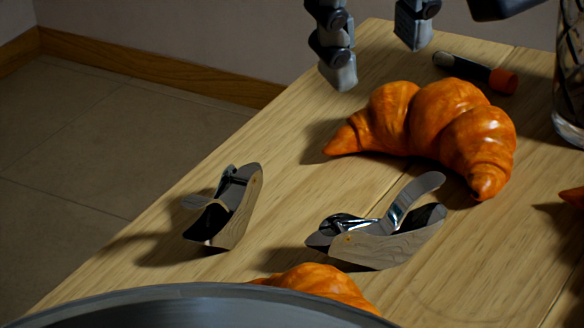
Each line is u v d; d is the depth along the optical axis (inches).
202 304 17.54
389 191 30.27
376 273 27.38
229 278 27.55
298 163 31.69
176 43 103.76
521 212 29.13
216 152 32.43
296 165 31.61
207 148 97.08
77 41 110.38
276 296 17.34
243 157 32.12
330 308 17.04
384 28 38.47
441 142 30.11
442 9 86.82
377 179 30.79
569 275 26.92
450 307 26.17
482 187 28.78
